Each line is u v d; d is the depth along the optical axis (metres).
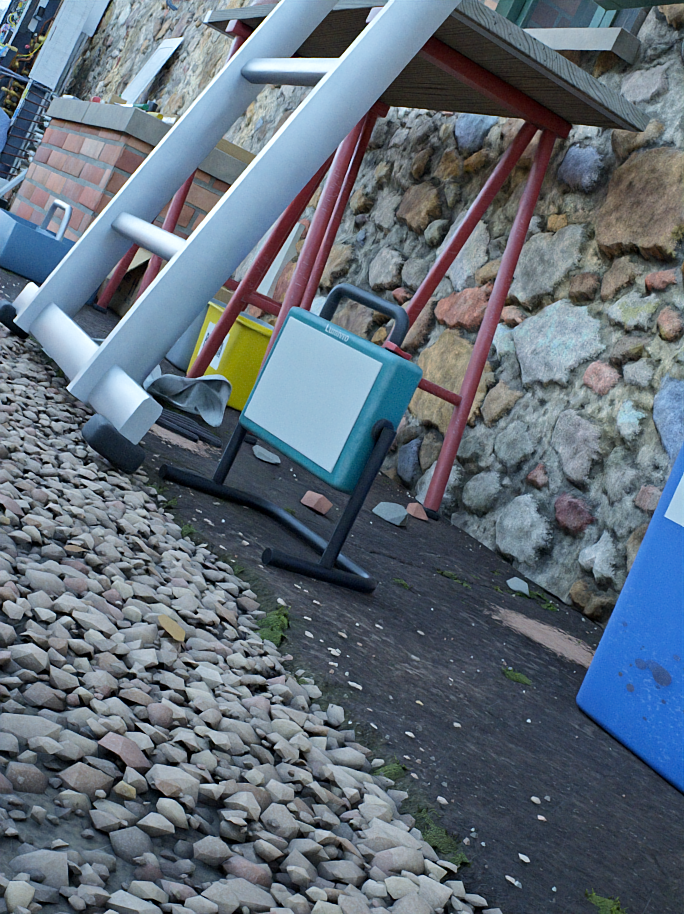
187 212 3.461
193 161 1.753
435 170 2.721
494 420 2.195
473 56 2.074
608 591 1.818
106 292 2.963
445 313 2.455
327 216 1.993
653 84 2.121
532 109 2.173
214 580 1.068
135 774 0.596
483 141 2.582
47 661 0.685
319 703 0.871
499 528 2.052
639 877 0.788
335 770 0.730
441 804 0.756
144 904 0.484
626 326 1.973
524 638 1.439
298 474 1.894
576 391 2.037
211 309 2.449
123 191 1.729
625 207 2.055
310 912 0.543
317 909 0.543
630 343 1.944
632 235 2.010
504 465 2.128
